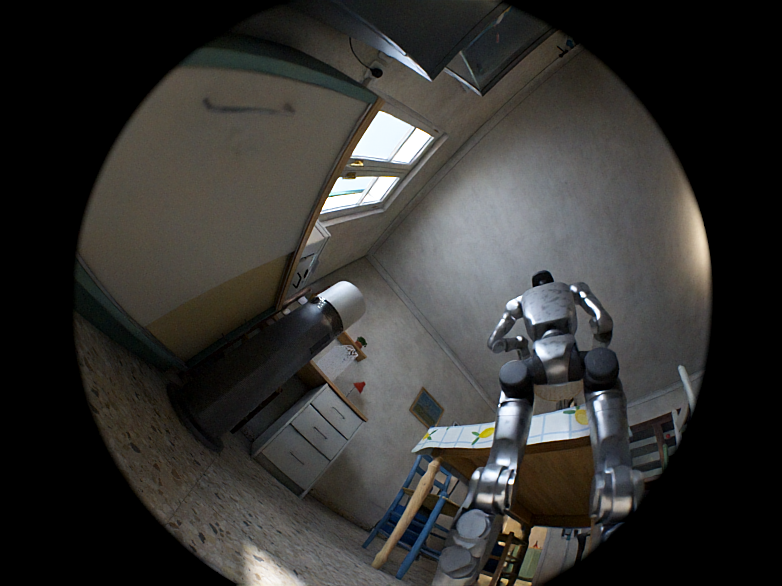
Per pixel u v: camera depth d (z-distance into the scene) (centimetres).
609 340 47.5
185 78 7.9
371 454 184.5
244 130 19.5
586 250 161.8
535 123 132.2
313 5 12.4
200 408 47.0
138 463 11.7
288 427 110.2
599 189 128.3
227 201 27.9
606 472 16.9
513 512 92.6
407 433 219.6
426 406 252.7
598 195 131.5
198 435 41.5
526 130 140.6
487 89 49.0
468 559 16.3
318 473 104.8
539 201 169.3
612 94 72.1
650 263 120.5
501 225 203.1
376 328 267.2
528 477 78.5
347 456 170.8
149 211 16.3
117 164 8.2
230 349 155.6
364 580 29.3
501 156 167.3
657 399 140.7
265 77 14.5
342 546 52.2
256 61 11.6
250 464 72.6
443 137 144.5
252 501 37.6
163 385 42.6
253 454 89.6
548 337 51.2
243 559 13.2
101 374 14.1
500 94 112.6
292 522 45.1
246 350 67.1
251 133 20.8
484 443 69.7
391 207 213.4
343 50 38.1
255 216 36.8
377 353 250.3
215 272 39.6
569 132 118.9
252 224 38.1
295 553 26.0
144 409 23.1
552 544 111.4
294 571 18.4
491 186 188.5
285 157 29.7
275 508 46.4
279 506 51.4
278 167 30.6
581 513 70.7
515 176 170.4
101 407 10.6
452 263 256.6
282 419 132.9
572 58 73.0
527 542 75.9
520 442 35.0
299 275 80.2
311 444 114.9
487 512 23.4
